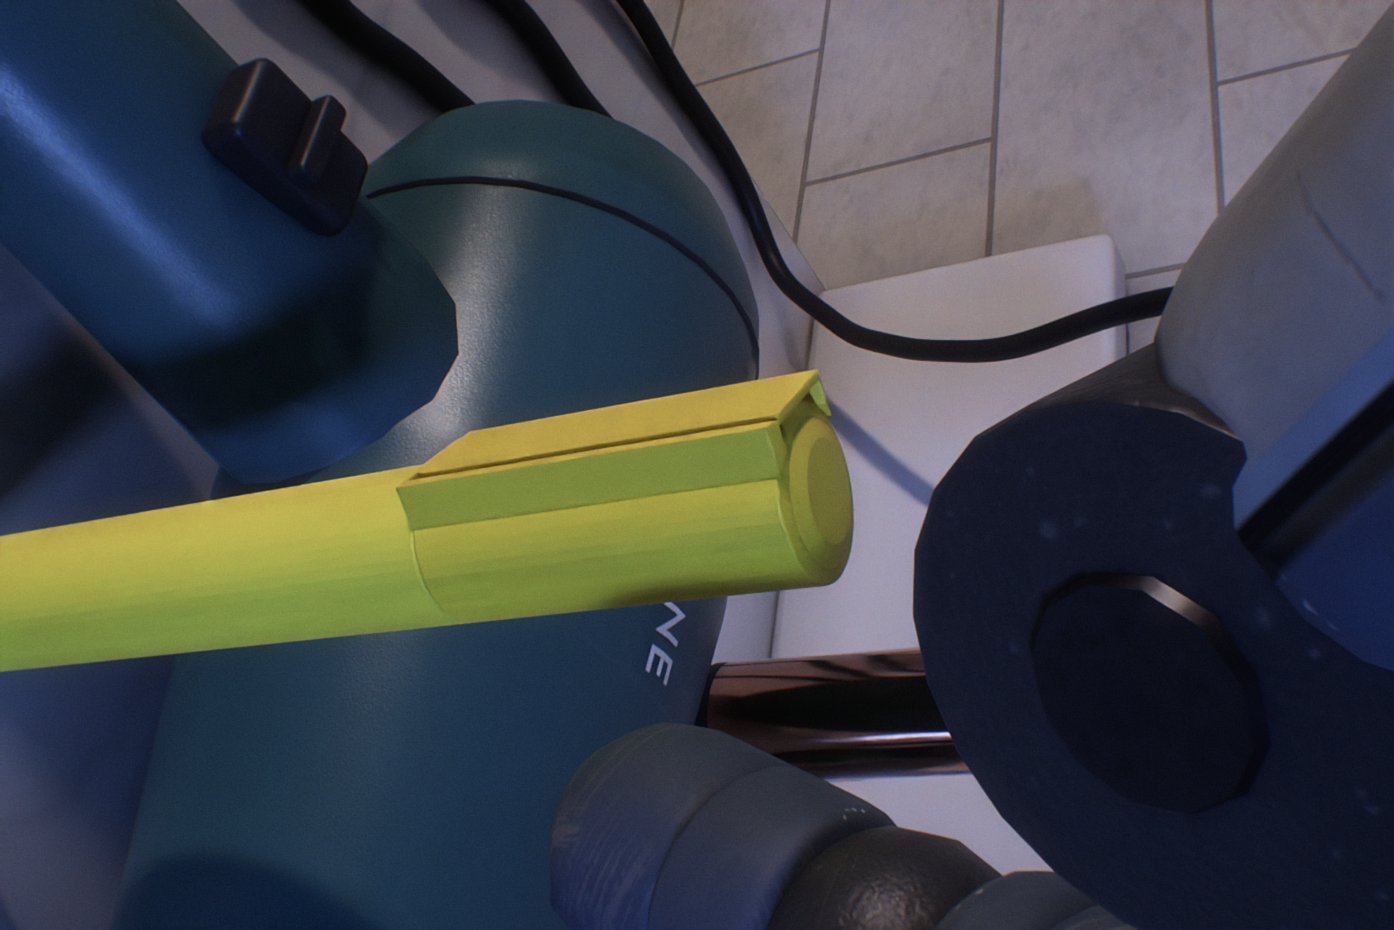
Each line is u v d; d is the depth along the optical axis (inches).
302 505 5.33
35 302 8.74
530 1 14.22
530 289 8.55
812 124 22.93
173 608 5.56
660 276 9.01
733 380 9.42
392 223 8.96
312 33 11.31
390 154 9.55
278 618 5.38
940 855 3.45
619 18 15.79
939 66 22.26
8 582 5.98
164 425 9.47
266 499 5.49
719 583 4.59
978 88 21.59
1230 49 19.67
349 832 7.03
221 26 10.44
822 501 4.53
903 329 18.40
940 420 17.35
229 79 7.43
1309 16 19.33
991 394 17.20
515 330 8.38
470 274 8.57
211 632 5.57
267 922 6.86
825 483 4.57
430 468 4.99
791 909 3.43
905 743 11.52
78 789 8.52
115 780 8.75
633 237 9.02
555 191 8.95
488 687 7.45
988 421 17.01
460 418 8.01
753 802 3.70
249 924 6.88
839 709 11.76
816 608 16.73
